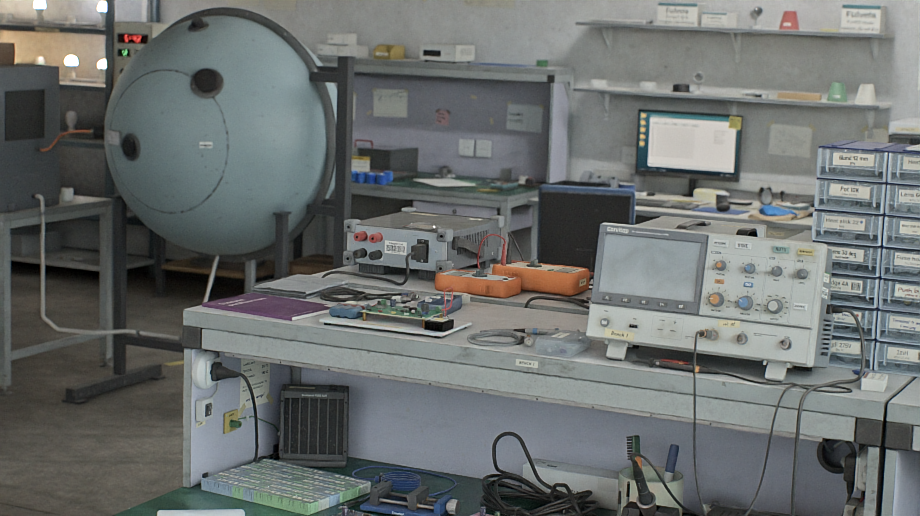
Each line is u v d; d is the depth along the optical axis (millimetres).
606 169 8961
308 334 3067
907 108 8270
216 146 6793
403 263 3556
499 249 3738
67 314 9064
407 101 9395
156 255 9628
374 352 3013
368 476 3339
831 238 2852
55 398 7238
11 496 5850
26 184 7318
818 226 2881
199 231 7002
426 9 9341
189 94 6811
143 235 10349
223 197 6870
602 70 8934
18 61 10580
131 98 6933
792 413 2692
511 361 2896
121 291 7368
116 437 6651
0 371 7255
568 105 8974
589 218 7654
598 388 2832
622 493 3032
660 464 3182
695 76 8608
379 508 3097
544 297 3341
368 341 3014
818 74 8441
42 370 7748
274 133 6854
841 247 3010
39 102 7342
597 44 8930
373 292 3424
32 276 10185
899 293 2801
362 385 3445
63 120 10480
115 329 7402
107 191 9838
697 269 2798
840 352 2919
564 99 8919
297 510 3092
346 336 3033
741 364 2858
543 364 2870
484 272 3683
